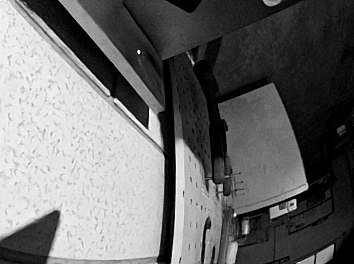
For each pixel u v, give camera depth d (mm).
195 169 334
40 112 167
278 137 1031
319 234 1647
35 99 168
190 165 313
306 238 1940
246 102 1397
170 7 290
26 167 135
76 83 222
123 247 173
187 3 266
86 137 203
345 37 879
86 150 196
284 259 1982
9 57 159
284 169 858
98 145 214
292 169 812
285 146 951
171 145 395
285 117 1074
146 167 281
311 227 2070
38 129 159
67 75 214
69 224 139
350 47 906
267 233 2926
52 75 196
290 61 1240
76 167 176
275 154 974
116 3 270
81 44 256
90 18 200
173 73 438
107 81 276
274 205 808
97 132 221
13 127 140
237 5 263
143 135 317
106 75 280
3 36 160
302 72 1277
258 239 2976
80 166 180
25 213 115
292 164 834
